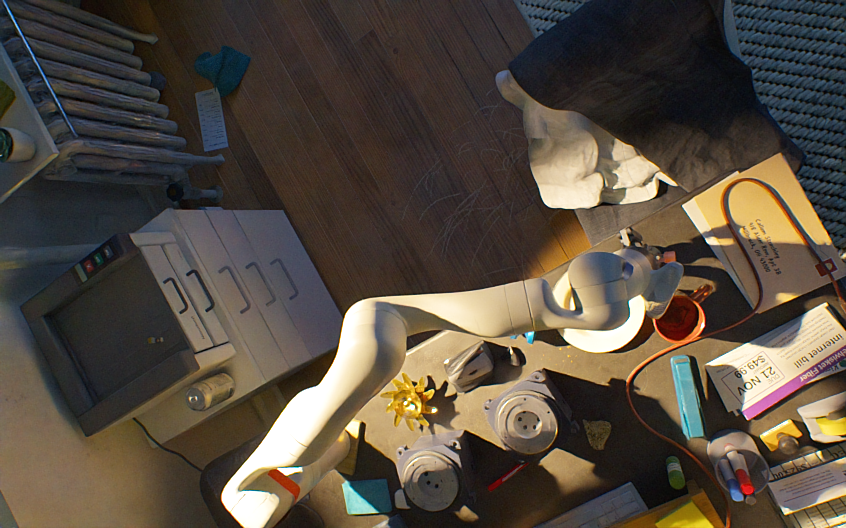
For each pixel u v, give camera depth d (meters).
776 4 1.686
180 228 1.569
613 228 1.434
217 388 1.479
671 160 1.342
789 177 1.045
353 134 2.072
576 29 1.068
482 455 1.264
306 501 1.393
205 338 1.459
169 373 1.379
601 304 0.792
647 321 1.149
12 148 1.473
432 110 1.987
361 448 1.342
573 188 1.403
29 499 1.340
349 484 1.342
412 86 1.999
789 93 1.694
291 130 2.136
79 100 1.909
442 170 1.995
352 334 0.826
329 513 1.379
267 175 2.178
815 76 1.681
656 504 1.173
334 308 2.070
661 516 1.084
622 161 1.387
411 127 2.012
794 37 1.685
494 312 0.815
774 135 1.307
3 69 1.527
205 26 2.196
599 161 1.387
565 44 1.073
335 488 1.369
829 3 1.658
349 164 2.085
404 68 2.002
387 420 1.318
